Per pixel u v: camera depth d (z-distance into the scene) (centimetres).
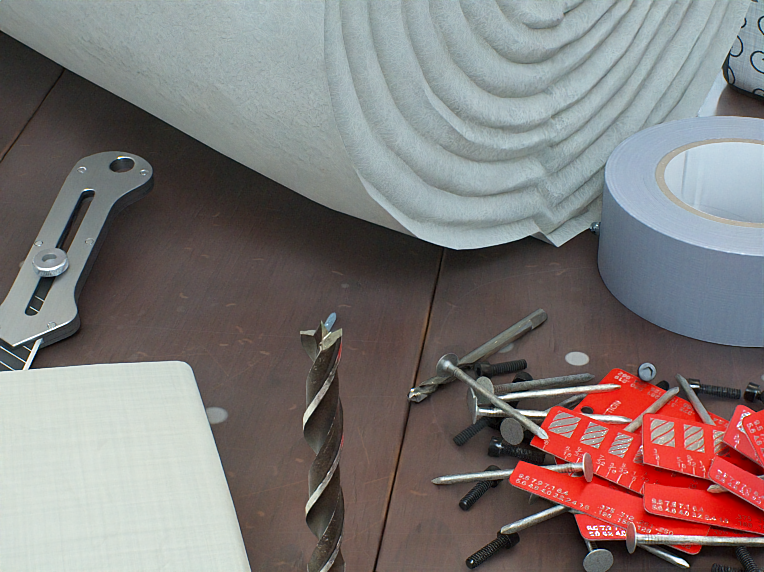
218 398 71.6
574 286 79.0
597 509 63.2
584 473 63.8
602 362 73.9
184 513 61.4
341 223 83.9
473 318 76.7
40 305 75.7
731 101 95.5
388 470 67.5
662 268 74.6
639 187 77.2
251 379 72.7
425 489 66.5
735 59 95.0
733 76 95.7
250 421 70.2
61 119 93.4
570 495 63.7
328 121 67.4
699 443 65.6
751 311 73.8
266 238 82.6
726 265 72.8
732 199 82.7
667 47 83.9
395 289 78.8
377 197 71.9
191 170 88.4
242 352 74.4
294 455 68.3
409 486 66.7
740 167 81.7
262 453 68.4
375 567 63.0
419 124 72.1
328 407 49.8
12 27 88.1
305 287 78.9
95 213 80.2
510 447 68.0
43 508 61.4
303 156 71.1
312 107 67.5
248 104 70.5
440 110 72.0
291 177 74.8
